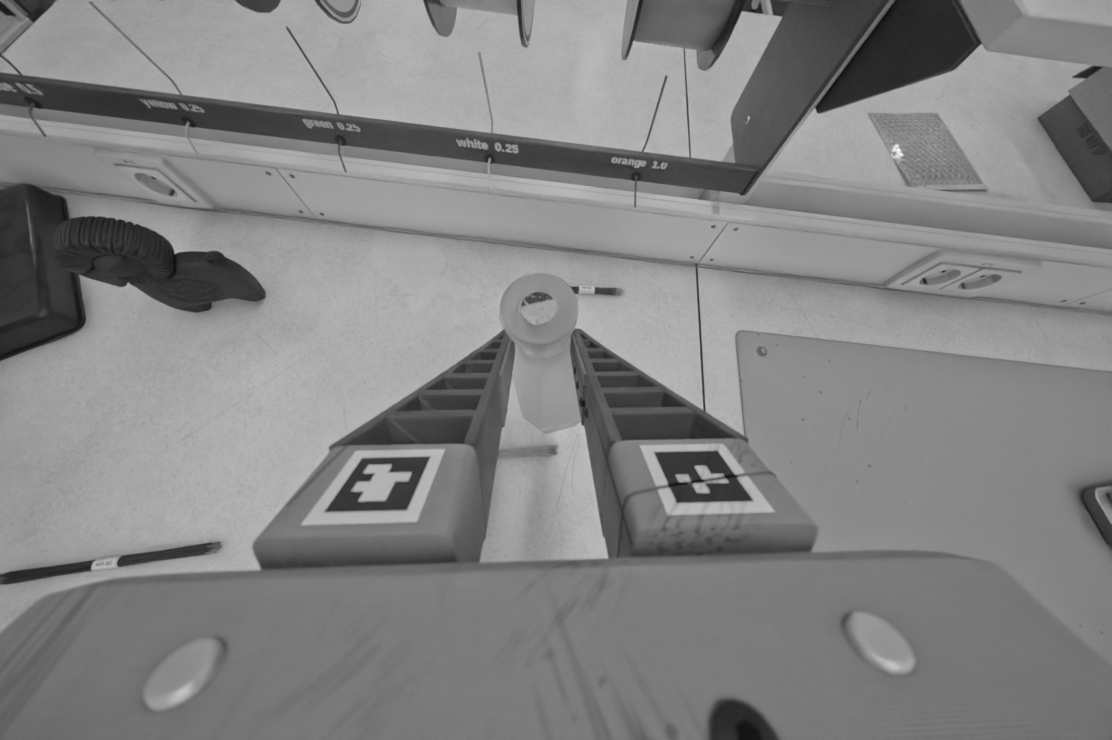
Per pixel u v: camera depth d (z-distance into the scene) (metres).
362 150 0.480
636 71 0.687
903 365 0.492
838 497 0.423
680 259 0.523
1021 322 0.532
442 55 0.669
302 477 0.398
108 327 0.445
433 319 0.476
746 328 0.500
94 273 0.360
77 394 0.415
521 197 0.440
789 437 0.446
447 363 0.455
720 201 0.450
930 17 0.235
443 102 0.624
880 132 0.665
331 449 0.074
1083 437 0.470
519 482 0.410
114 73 0.601
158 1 0.675
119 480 0.386
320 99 0.609
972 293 0.514
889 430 0.457
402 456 0.070
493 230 0.502
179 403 0.418
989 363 0.501
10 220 0.451
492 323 0.479
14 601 0.344
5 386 0.413
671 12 0.250
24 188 0.469
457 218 0.486
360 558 0.056
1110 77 0.611
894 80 0.257
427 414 0.087
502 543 0.387
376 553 0.055
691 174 0.350
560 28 0.721
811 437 0.448
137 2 0.670
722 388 0.466
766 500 0.061
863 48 0.288
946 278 0.496
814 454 0.440
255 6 0.279
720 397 0.461
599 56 0.697
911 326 0.518
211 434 0.408
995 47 0.200
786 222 0.442
